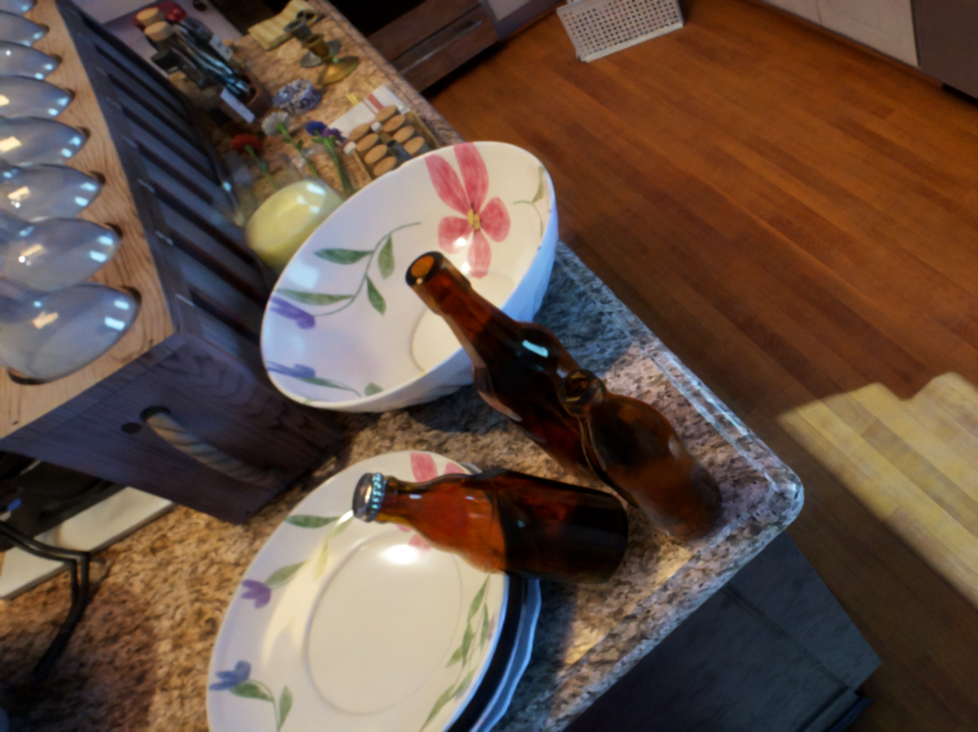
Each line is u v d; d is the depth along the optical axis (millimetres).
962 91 2015
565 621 555
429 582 565
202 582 632
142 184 699
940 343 1729
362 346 699
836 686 1184
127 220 628
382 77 1081
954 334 1735
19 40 937
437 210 749
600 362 683
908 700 1336
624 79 2549
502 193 734
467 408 683
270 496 667
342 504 600
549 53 2764
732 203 2093
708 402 648
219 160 1037
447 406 689
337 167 937
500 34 2874
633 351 683
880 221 1960
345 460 678
